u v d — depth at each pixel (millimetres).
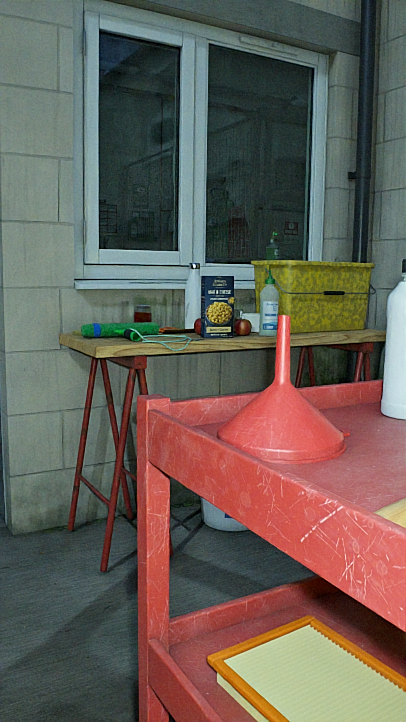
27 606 1696
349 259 2765
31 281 2065
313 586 845
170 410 691
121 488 2345
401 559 345
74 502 2180
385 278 2755
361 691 619
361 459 585
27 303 2069
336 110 2614
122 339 1950
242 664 664
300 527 428
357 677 643
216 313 2013
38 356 2113
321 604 833
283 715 573
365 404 836
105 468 2300
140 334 2036
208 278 1989
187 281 2241
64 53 2010
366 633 763
